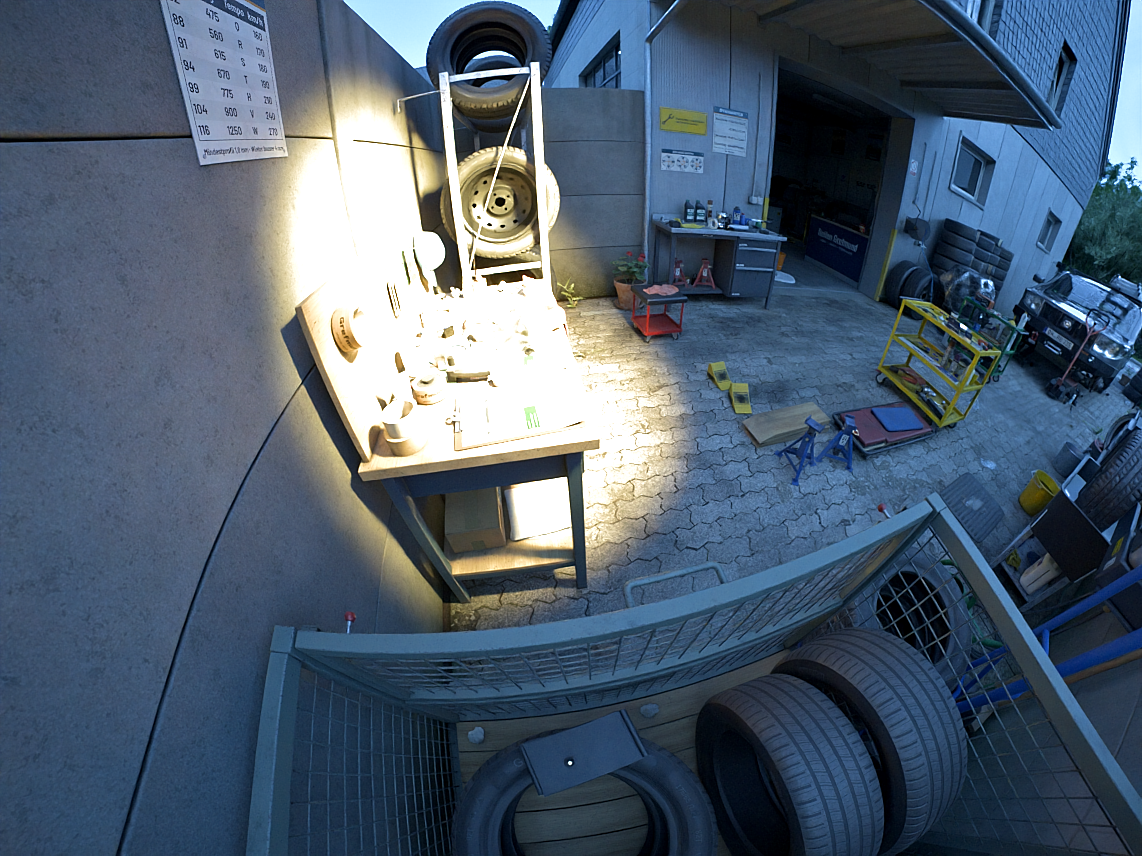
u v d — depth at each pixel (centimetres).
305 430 64.7
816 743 41.1
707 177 299.4
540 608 137.1
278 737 25.9
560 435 87.3
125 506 19.5
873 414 204.9
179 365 29.9
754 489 179.1
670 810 47.6
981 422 211.5
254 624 37.0
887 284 397.9
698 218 316.6
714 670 102.7
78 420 14.4
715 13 178.8
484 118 151.0
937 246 352.7
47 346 10.7
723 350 287.7
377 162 101.1
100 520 15.9
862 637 60.2
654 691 99.3
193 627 25.1
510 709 89.6
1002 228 341.2
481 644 40.6
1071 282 270.1
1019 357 310.3
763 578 45.9
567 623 43.0
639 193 307.4
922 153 267.5
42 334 10.1
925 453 189.0
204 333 34.8
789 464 191.0
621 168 288.4
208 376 36.1
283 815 19.2
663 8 176.7
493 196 161.3
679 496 178.6
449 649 39.7
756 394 241.4
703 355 281.0
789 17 164.4
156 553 22.7
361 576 77.8
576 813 67.5
